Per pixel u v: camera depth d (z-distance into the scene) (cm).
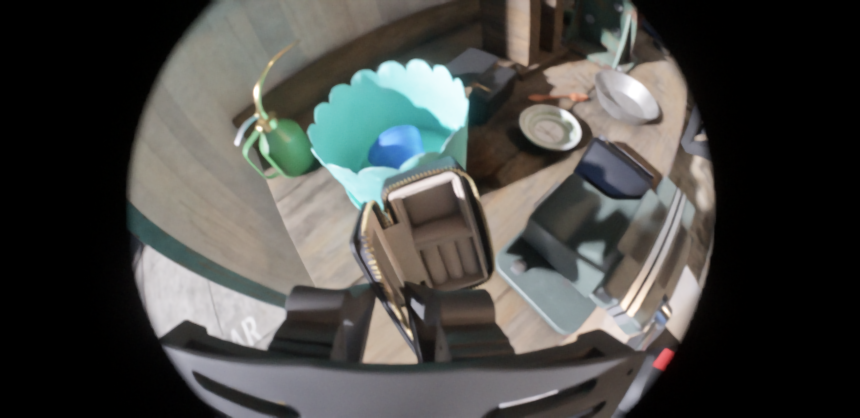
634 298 13.6
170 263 159.5
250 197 61.4
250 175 55.9
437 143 39.7
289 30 40.1
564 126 36.3
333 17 44.4
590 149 27.8
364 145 40.6
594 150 27.5
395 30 51.7
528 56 42.3
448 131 38.6
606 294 14.4
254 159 54.1
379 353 26.4
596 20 42.4
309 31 42.8
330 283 31.7
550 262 25.9
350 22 49.2
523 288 25.9
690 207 14.8
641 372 21.5
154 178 36.7
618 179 25.8
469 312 8.2
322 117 31.4
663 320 16.2
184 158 42.6
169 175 41.0
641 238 15.3
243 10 31.8
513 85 39.8
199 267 58.5
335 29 46.5
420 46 58.7
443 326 7.9
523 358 6.1
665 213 15.5
